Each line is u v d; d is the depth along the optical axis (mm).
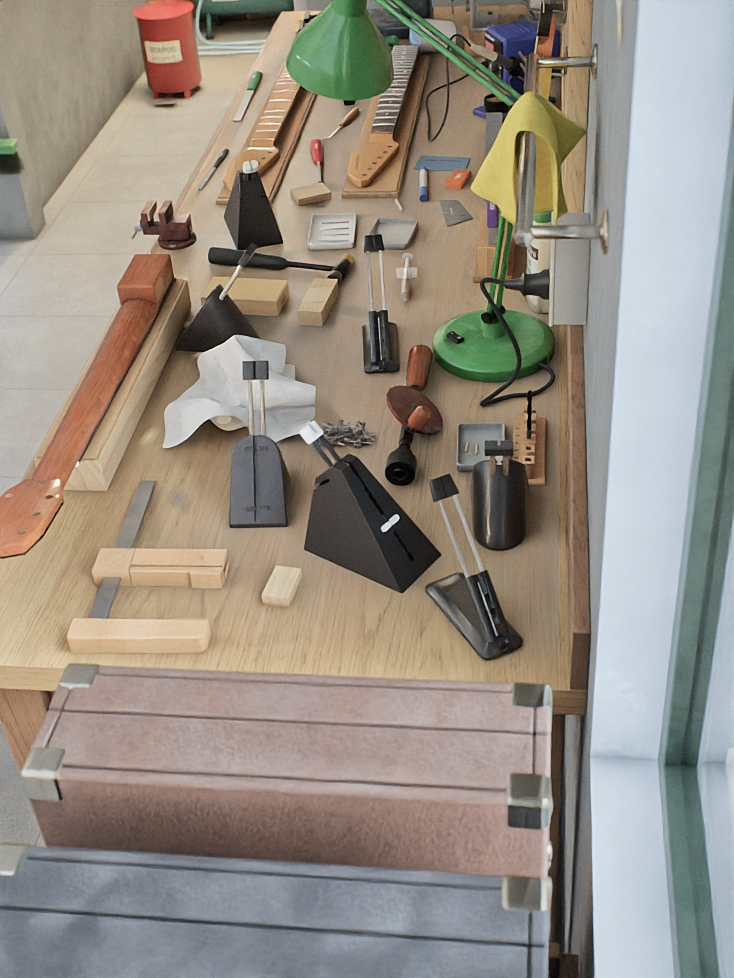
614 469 947
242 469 1472
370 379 1716
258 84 2647
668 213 816
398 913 816
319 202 2177
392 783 903
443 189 2184
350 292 1914
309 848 942
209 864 856
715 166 793
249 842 947
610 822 1089
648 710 1102
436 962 786
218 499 1525
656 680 1078
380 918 814
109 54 5032
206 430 1645
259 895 834
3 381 3505
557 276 1479
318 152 2313
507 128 1304
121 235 4194
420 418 1539
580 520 1322
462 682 974
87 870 859
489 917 809
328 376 1729
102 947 811
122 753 940
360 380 1716
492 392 1670
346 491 1364
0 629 1368
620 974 976
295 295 1918
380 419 1638
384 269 1965
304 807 912
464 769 906
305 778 911
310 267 1962
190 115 5022
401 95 2455
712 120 776
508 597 1353
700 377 889
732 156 764
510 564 1395
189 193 2243
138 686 994
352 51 1647
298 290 1930
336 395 1690
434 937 802
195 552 1411
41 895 845
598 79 1324
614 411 915
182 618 1328
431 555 1406
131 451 1619
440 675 1269
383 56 1678
